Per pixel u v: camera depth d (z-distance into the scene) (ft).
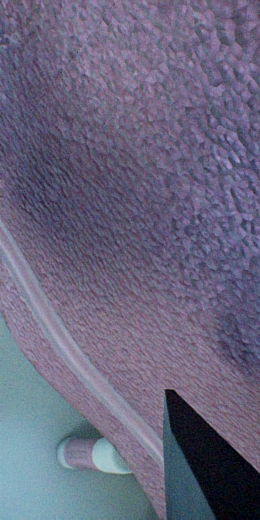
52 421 1.226
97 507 1.228
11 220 0.599
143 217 0.446
